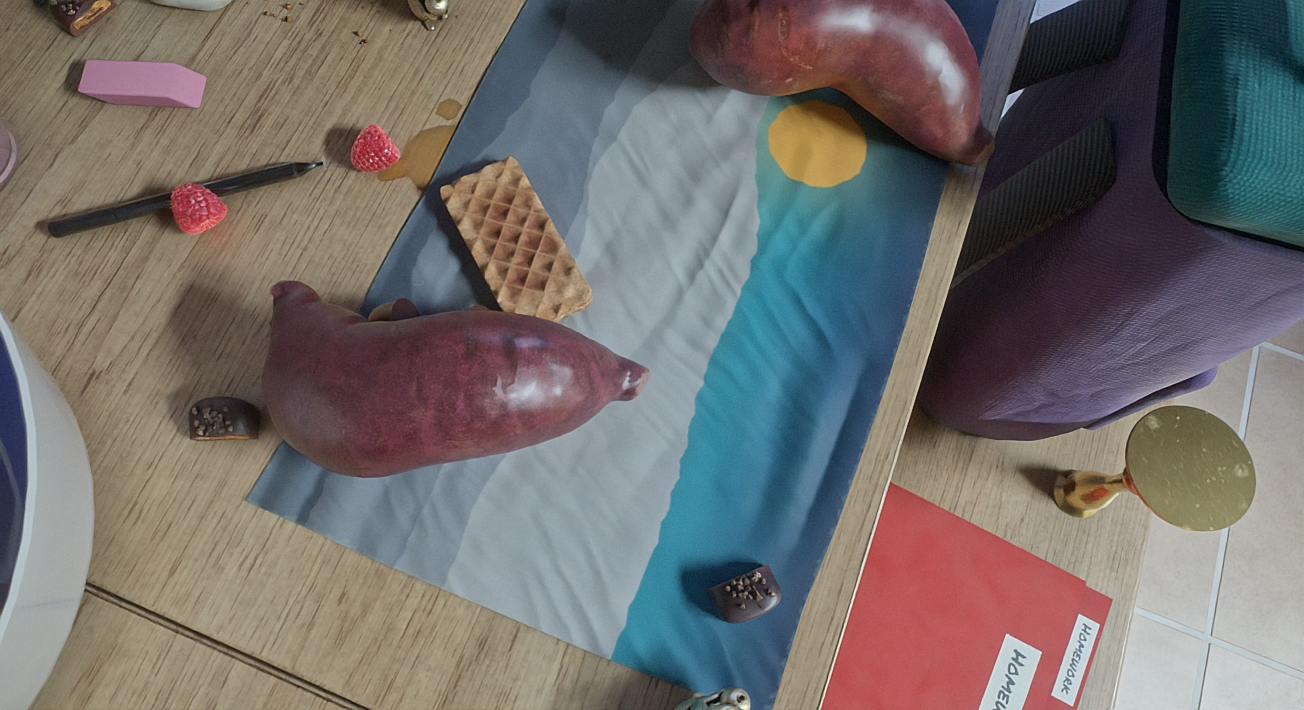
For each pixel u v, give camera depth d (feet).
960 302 1.914
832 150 1.399
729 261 1.330
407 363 0.999
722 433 1.241
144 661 1.125
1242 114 1.095
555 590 1.165
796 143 1.401
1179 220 1.198
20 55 1.424
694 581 1.173
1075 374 1.632
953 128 1.293
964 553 2.088
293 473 1.207
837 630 1.159
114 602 1.148
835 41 1.195
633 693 1.127
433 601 1.159
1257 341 1.397
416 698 1.119
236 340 1.272
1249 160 1.074
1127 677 3.469
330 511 1.192
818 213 1.361
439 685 1.125
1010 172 1.811
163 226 1.329
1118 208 1.291
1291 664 3.500
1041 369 1.657
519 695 1.123
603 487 1.212
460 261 1.318
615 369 1.176
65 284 1.294
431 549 1.178
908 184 1.379
